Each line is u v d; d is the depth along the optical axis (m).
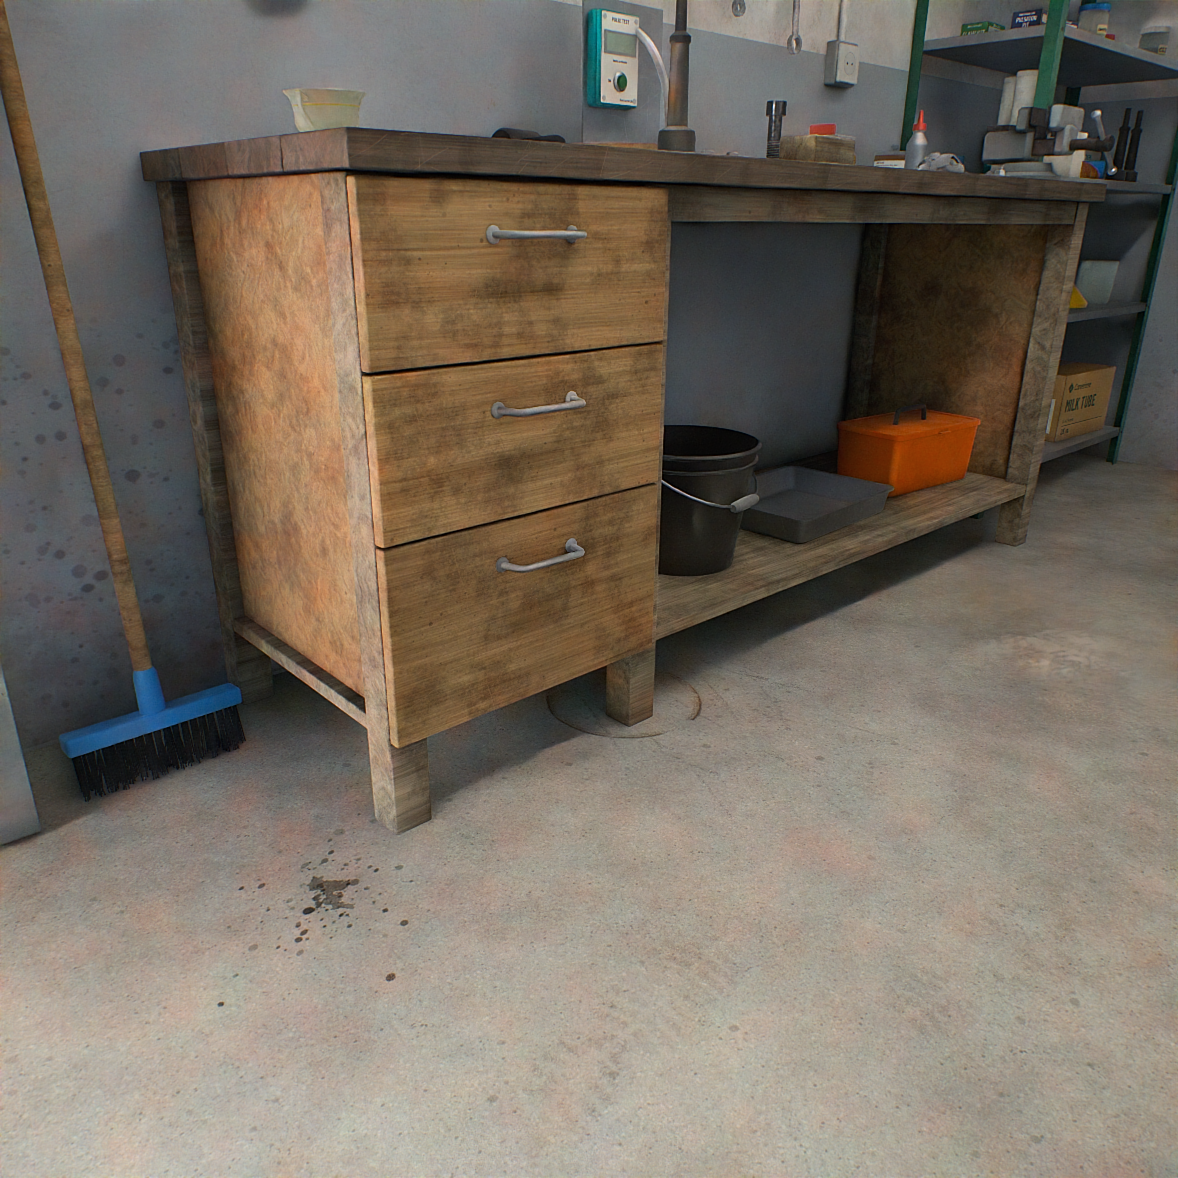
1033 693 1.750
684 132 1.392
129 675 1.609
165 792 1.427
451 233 1.100
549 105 1.860
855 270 2.702
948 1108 0.930
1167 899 1.220
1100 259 3.358
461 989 1.068
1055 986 1.079
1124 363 3.382
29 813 1.298
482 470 1.226
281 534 1.433
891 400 2.729
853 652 1.910
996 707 1.698
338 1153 0.880
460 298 1.132
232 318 1.376
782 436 2.685
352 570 1.285
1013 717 1.665
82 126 1.345
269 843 1.313
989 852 1.308
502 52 1.759
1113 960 1.118
